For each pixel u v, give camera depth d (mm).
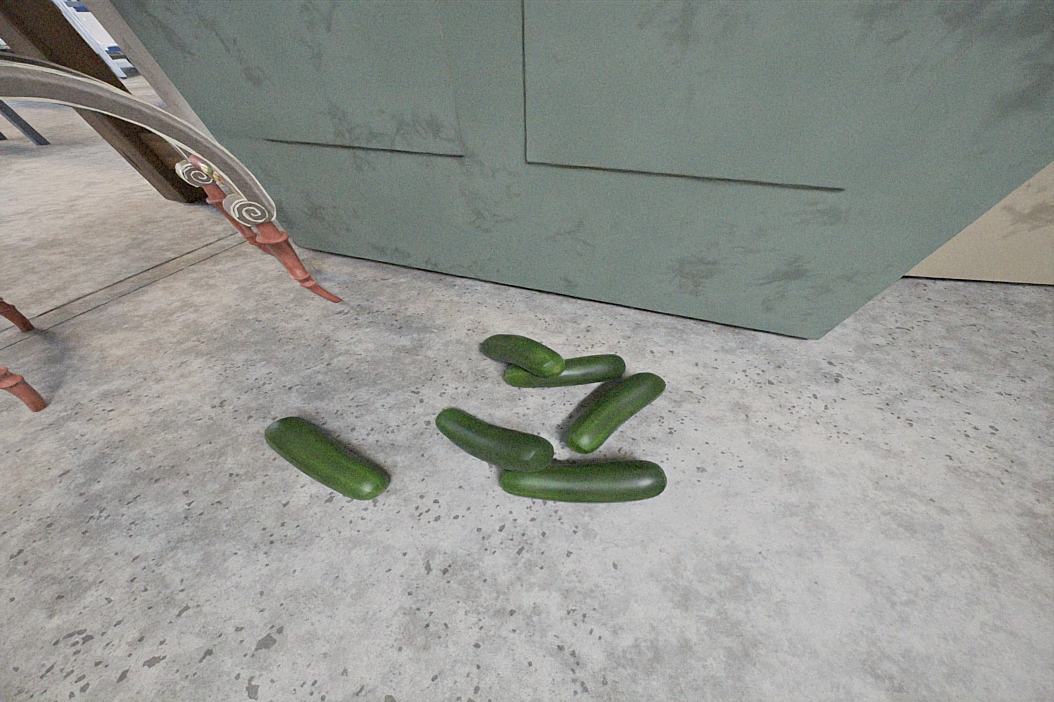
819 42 242
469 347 488
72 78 277
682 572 289
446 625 267
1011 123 247
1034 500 325
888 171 292
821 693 237
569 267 501
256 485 349
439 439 383
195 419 408
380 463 364
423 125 386
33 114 1809
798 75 259
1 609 279
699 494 335
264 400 427
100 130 755
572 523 318
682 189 358
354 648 258
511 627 265
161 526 322
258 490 345
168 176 834
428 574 291
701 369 450
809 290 409
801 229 354
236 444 383
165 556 304
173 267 661
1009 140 254
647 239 421
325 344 498
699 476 348
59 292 606
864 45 236
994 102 241
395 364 467
